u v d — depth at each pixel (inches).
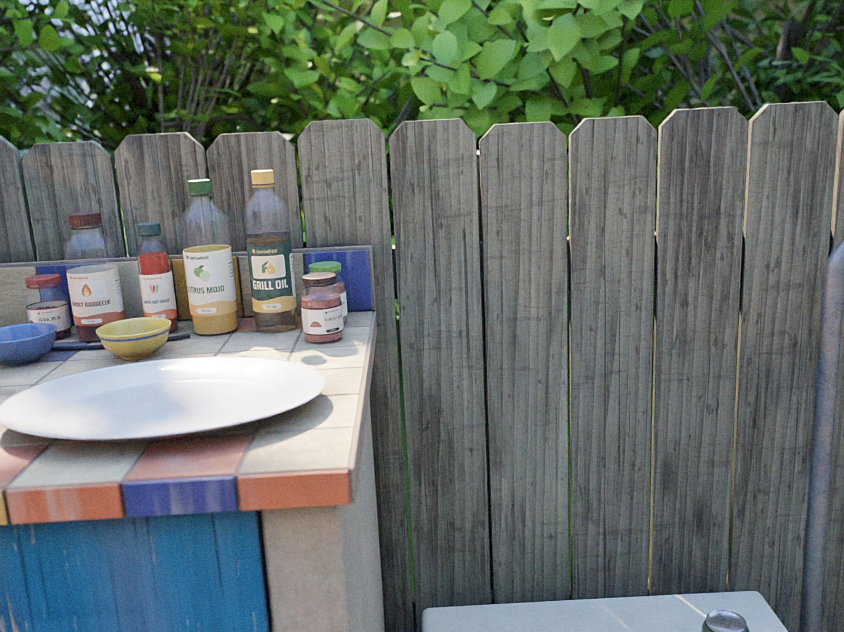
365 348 45.65
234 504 30.77
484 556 59.75
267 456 32.07
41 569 32.76
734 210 54.08
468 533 59.27
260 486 30.62
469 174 53.02
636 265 54.81
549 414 57.25
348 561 35.11
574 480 58.51
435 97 100.11
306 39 157.03
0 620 33.26
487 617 56.61
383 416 56.95
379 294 54.83
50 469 31.93
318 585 33.47
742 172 53.49
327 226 53.63
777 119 52.72
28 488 30.54
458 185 53.17
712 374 56.83
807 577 56.82
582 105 116.61
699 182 53.57
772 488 59.04
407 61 95.87
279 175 52.74
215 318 49.30
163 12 142.65
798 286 55.44
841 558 60.48
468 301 55.07
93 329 49.19
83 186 52.64
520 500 58.80
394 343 55.68
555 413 57.24
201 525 32.48
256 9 128.87
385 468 57.90
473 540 59.42
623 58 117.35
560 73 99.46
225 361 41.60
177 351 46.83
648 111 140.33
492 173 53.09
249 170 52.62
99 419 36.27
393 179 52.98
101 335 44.52
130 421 35.85
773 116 52.67
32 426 34.69
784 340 56.35
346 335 48.42
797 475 58.84
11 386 42.23
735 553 60.24
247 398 37.97
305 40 157.03
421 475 58.08
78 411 37.39
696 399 57.25
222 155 52.35
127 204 52.99
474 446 57.64
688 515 59.41
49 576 32.84
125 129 169.56
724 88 129.78
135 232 53.44
